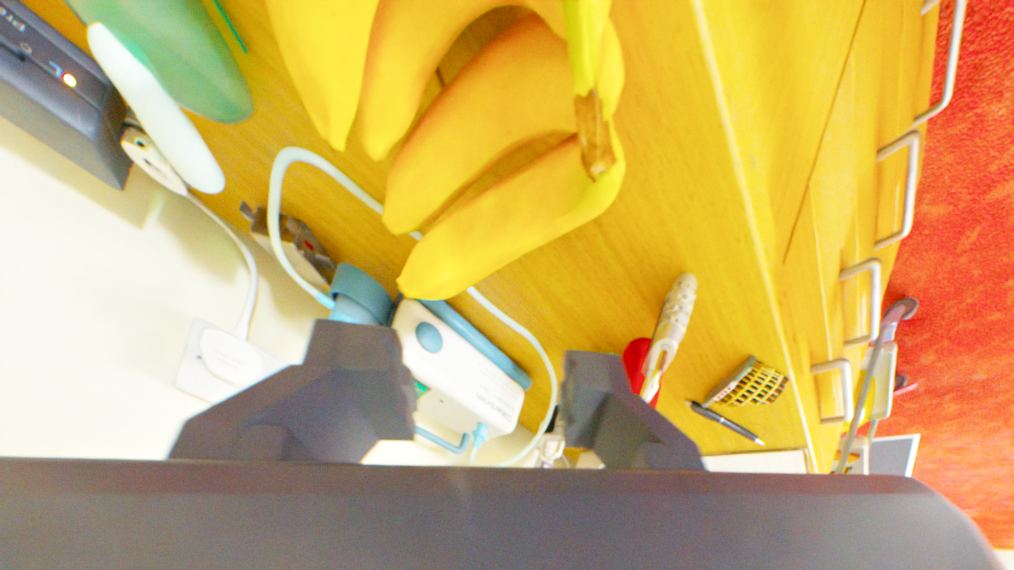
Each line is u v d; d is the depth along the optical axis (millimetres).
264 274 368
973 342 947
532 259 265
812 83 239
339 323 59
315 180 256
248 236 354
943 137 610
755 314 253
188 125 200
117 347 314
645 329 300
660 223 211
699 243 216
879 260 354
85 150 234
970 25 501
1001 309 847
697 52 142
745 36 176
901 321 879
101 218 294
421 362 335
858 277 440
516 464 646
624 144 179
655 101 160
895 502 56
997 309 850
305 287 294
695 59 144
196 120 239
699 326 279
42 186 274
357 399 60
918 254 789
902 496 57
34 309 282
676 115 162
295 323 393
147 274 317
